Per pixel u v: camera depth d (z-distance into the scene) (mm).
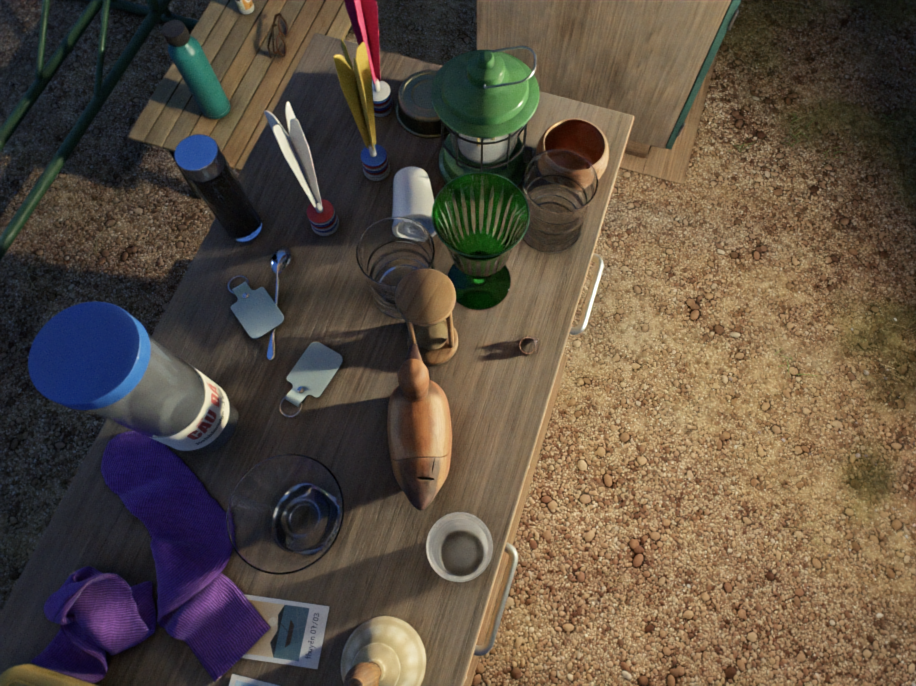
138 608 623
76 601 605
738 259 1885
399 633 610
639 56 1656
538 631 1542
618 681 1504
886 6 2216
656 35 1583
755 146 2022
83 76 2139
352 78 657
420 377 607
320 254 768
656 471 1672
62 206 1966
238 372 718
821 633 1537
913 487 1653
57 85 2127
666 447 1694
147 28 2095
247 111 1697
